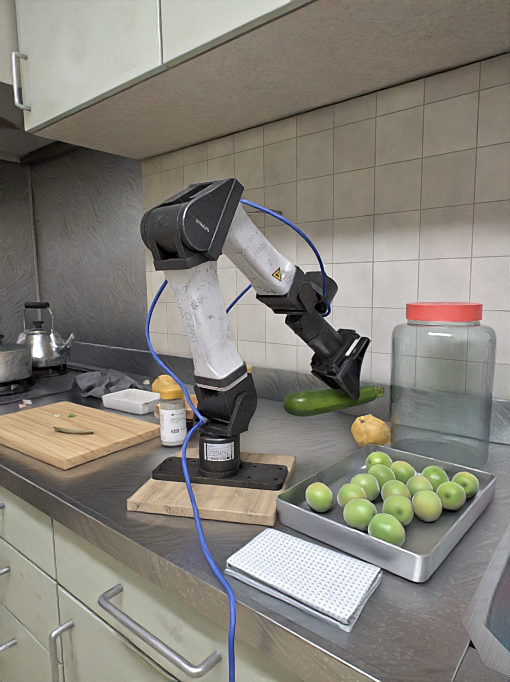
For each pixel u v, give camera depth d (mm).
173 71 844
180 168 1338
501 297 840
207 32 746
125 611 608
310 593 430
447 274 896
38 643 808
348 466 714
